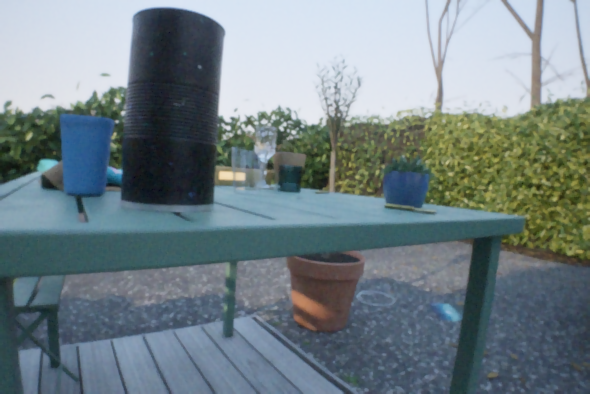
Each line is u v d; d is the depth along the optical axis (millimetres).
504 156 4778
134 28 326
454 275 2920
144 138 320
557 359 1448
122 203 340
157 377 1189
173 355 1352
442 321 1901
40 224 210
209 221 281
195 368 1276
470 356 613
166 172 324
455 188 5408
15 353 227
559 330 1783
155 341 1450
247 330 1638
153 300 1917
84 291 1936
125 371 1200
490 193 4974
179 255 245
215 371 1269
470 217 499
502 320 1935
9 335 212
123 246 223
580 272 3216
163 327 1601
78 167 399
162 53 314
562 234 4075
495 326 1845
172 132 322
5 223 201
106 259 218
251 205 452
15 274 188
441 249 4113
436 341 1645
